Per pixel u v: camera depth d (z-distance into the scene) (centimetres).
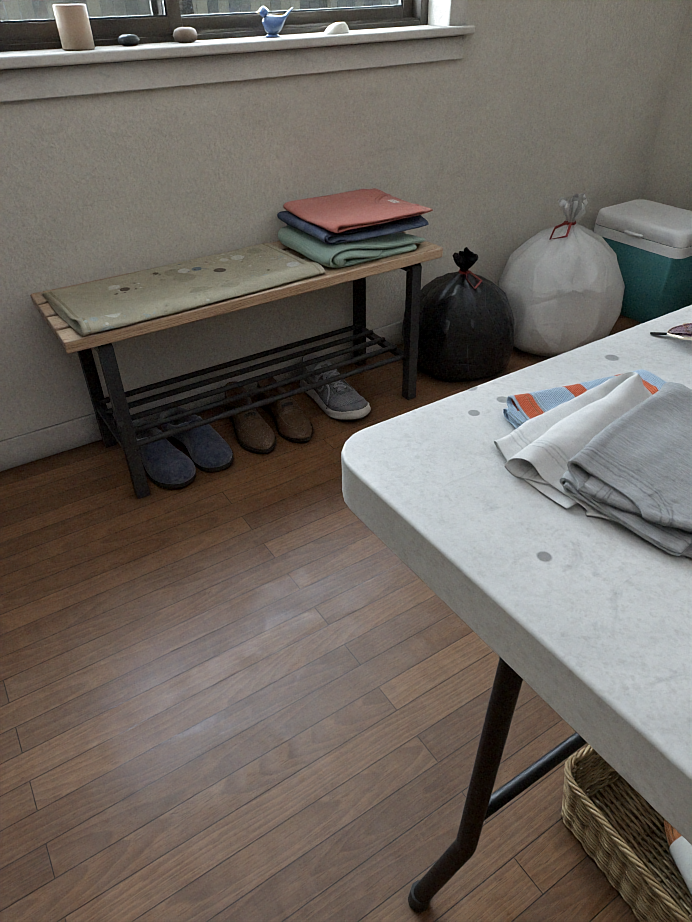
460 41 188.5
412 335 190.0
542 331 214.3
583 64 218.4
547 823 101.1
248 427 183.1
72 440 183.0
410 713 116.3
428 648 127.4
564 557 42.8
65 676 124.0
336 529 155.4
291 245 175.7
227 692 120.5
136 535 155.0
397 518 47.3
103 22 149.9
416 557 46.8
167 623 133.6
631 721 33.5
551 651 37.2
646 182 263.8
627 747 34.4
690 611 39.1
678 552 41.9
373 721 115.2
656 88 242.2
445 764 108.8
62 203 154.3
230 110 164.6
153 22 155.1
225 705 118.3
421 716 115.8
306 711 117.0
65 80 142.1
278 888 94.6
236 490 167.9
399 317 228.1
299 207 174.7
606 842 90.0
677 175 252.6
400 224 172.2
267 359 206.6
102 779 108.0
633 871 86.2
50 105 143.9
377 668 124.0
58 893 94.8
